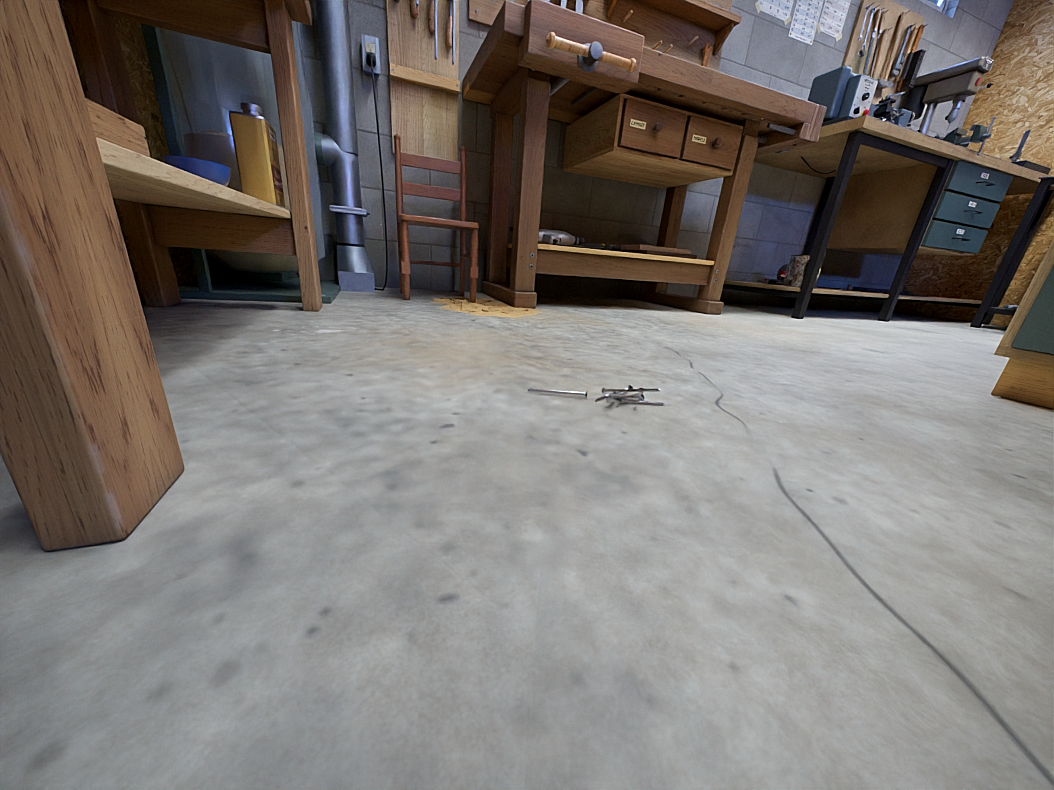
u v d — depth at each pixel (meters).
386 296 1.478
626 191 2.038
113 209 0.245
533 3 1.066
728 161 1.598
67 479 0.218
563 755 0.155
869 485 0.385
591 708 0.172
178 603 0.204
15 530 0.242
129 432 0.248
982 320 2.310
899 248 2.200
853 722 0.176
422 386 0.552
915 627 0.228
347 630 0.197
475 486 0.327
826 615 0.230
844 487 0.377
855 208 2.355
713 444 0.446
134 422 0.253
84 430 0.214
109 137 0.404
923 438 0.519
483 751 0.154
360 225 1.543
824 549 0.287
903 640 0.219
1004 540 0.317
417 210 1.723
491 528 0.278
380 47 1.488
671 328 1.293
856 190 2.346
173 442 0.298
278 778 0.142
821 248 1.838
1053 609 0.251
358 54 1.472
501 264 1.785
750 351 1.014
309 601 0.211
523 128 1.296
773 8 1.976
